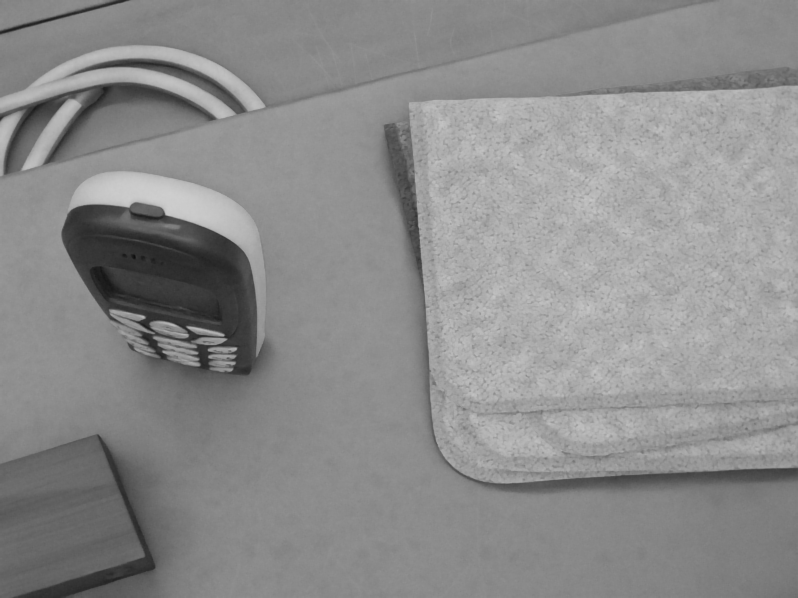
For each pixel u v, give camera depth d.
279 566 0.532
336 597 0.528
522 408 0.535
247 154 0.588
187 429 0.550
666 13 0.608
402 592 0.528
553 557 0.532
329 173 0.584
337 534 0.536
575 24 1.525
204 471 0.544
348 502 0.540
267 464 0.545
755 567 0.529
